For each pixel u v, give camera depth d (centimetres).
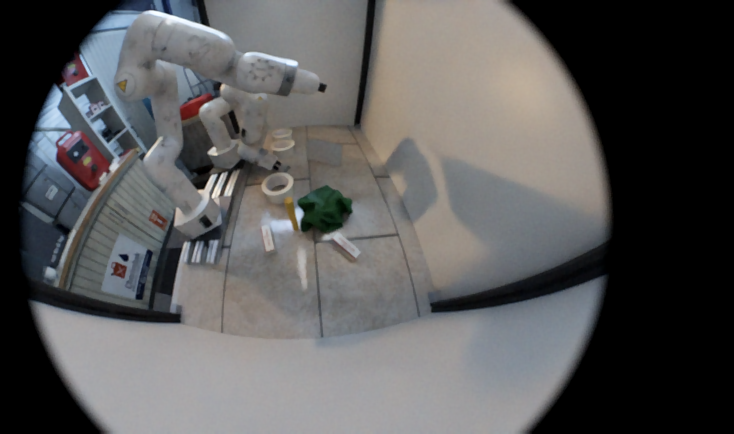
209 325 30.1
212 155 52.3
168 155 23.3
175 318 28.2
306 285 36.7
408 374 8.3
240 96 28.7
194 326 29.3
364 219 46.4
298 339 29.2
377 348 17.4
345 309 33.3
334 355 17.5
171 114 21.1
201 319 30.7
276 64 16.2
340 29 33.6
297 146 69.2
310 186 54.1
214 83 102.0
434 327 18.6
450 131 23.0
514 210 12.0
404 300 33.4
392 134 48.7
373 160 62.7
